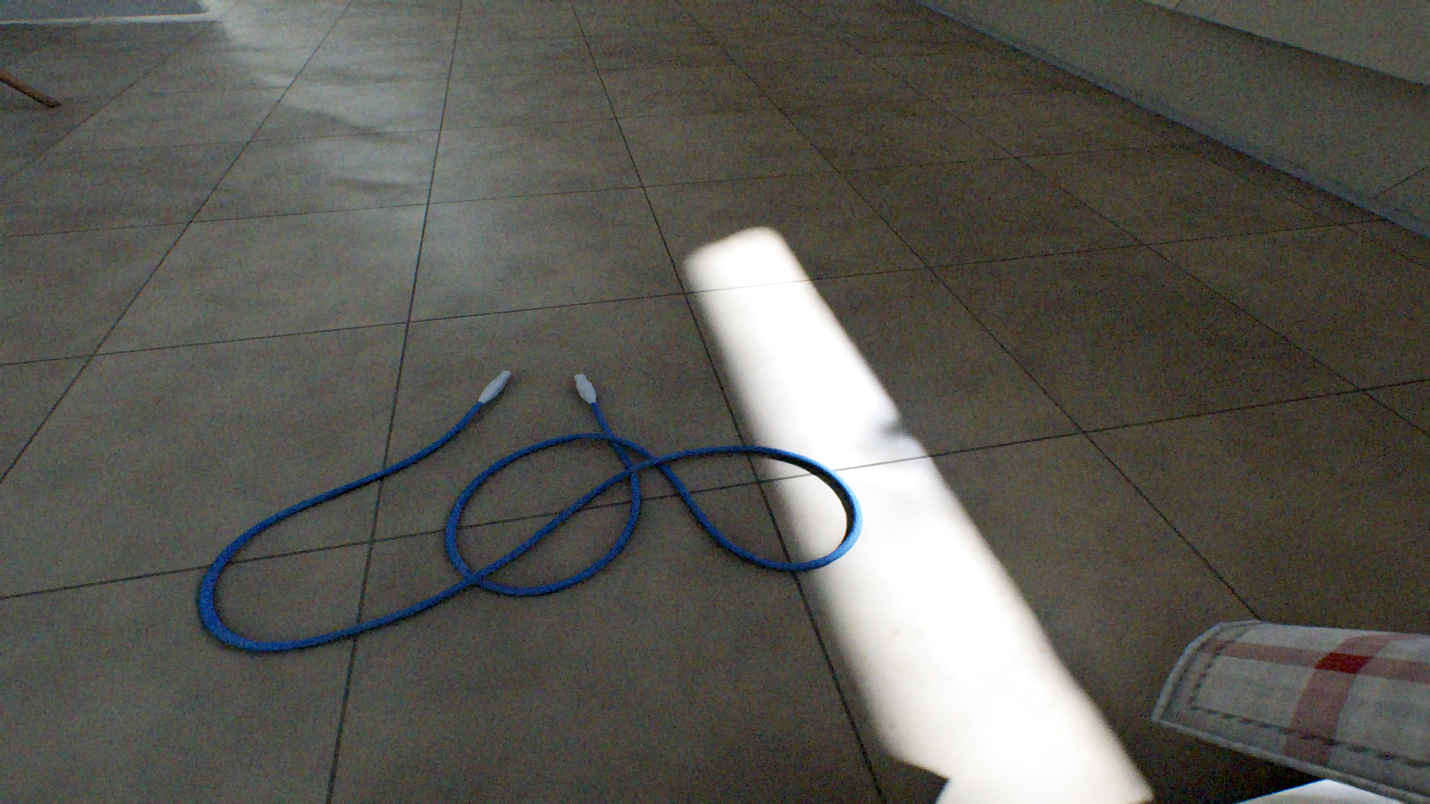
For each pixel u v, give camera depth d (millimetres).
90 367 439
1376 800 157
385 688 281
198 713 273
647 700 279
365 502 356
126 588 316
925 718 274
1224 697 115
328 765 259
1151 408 418
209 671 286
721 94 872
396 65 956
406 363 445
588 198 636
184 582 319
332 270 534
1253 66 706
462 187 652
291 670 287
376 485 365
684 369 443
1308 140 670
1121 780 257
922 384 434
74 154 705
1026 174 687
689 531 344
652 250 562
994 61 998
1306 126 669
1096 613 311
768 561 323
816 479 371
